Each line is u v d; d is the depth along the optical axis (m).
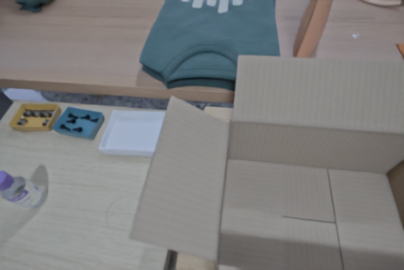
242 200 0.357
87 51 0.567
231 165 0.390
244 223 0.338
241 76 0.318
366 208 0.339
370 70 0.297
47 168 0.440
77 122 0.493
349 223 0.330
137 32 0.598
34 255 0.357
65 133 0.469
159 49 0.498
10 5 0.720
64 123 0.493
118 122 0.487
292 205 0.352
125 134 0.469
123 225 0.374
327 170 0.378
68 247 0.361
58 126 0.481
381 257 0.304
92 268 0.343
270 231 0.330
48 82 0.518
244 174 0.380
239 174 0.380
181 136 0.272
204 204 0.250
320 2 0.396
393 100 0.293
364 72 0.298
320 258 0.311
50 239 0.369
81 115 0.503
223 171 0.281
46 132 0.488
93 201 0.399
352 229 0.325
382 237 0.317
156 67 0.473
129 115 0.489
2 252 0.363
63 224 0.381
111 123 0.474
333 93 0.302
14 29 0.642
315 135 0.318
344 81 0.301
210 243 0.235
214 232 0.242
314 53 0.512
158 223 0.218
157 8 0.657
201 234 0.234
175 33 0.527
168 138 0.262
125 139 0.462
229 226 0.337
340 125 0.301
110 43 0.579
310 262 0.310
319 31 0.454
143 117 0.490
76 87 0.518
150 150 0.425
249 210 0.348
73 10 0.680
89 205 0.396
